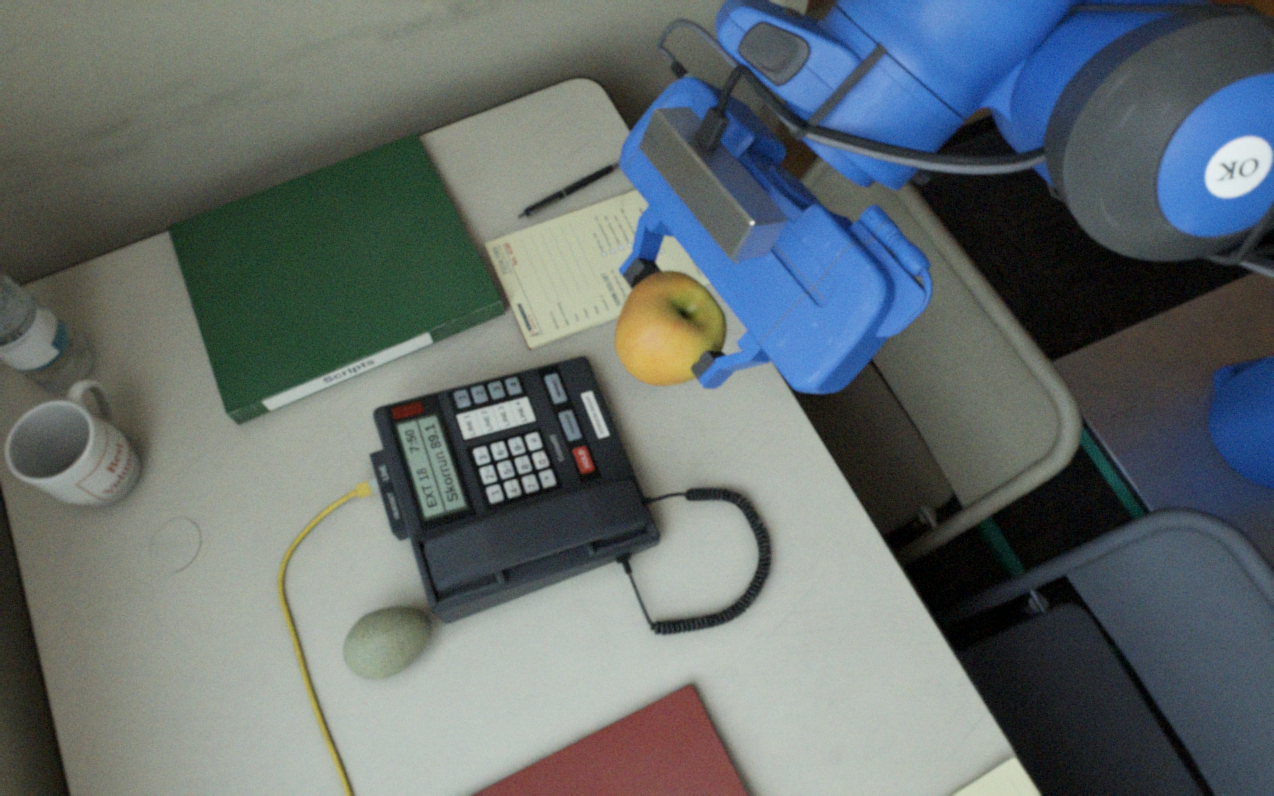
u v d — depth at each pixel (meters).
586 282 0.946
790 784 0.760
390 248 0.948
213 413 0.899
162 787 0.763
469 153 1.023
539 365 0.917
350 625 0.815
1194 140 0.334
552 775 0.752
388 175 0.994
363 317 0.910
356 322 0.907
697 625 0.800
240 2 0.906
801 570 0.831
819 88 0.418
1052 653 1.100
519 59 1.145
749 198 0.418
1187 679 0.902
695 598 0.822
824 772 0.763
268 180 1.131
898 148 0.405
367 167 1.000
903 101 0.412
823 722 0.779
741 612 0.807
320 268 0.940
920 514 1.054
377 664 0.751
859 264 0.437
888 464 1.198
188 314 0.944
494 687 0.793
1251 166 0.336
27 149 0.941
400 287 0.925
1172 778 1.044
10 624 0.855
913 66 0.403
